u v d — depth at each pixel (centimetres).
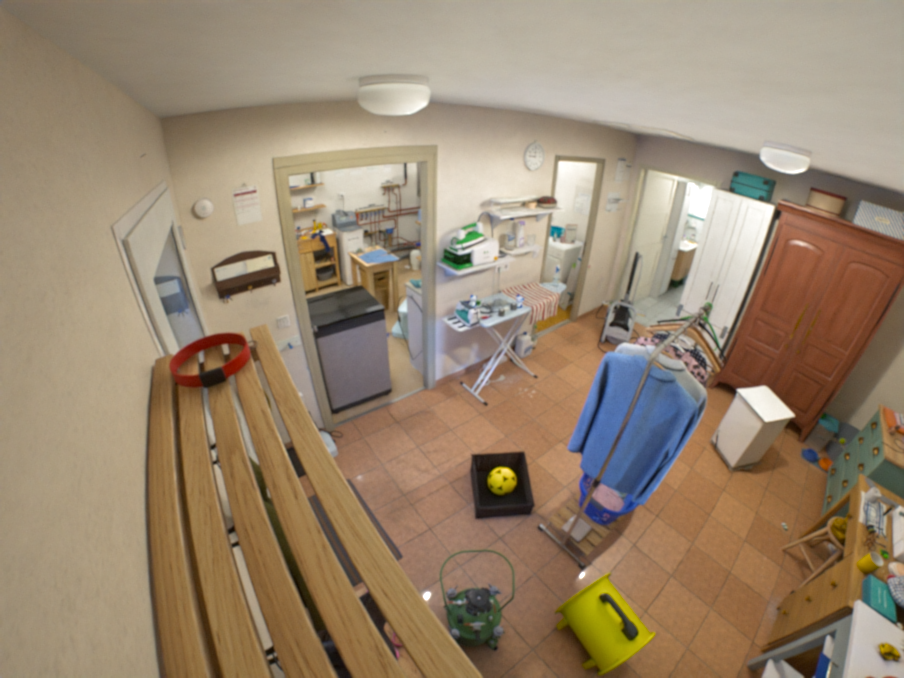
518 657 145.9
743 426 234.6
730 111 85.8
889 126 43.7
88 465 22.9
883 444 150.1
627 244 435.3
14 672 8.1
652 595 168.8
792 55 31.7
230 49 50.0
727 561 179.1
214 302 187.2
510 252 302.7
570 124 296.0
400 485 245.6
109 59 38.3
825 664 79.1
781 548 177.8
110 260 43.2
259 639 22.4
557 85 105.7
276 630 22.7
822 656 81.8
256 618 48.4
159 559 25.9
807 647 96.0
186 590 24.0
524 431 294.4
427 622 24.8
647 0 29.4
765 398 232.3
